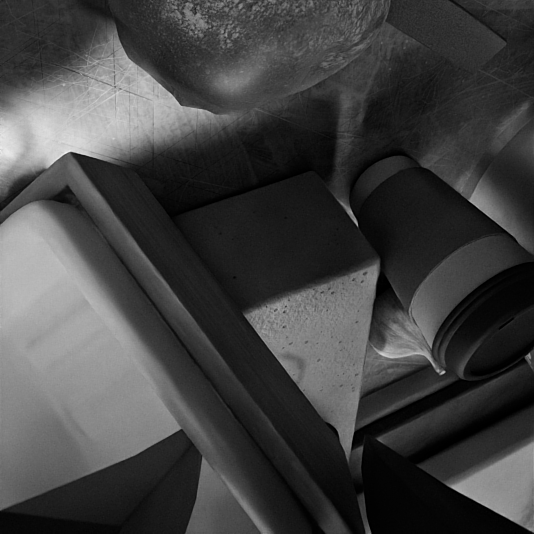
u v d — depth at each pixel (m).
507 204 0.378
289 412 0.180
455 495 0.141
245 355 0.182
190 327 0.170
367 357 0.487
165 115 0.290
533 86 0.385
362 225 0.353
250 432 0.168
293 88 0.236
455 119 0.373
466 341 0.284
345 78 0.321
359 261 0.298
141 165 0.300
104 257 0.172
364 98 0.334
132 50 0.233
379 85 0.333
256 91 0.225
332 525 0.163
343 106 0.331
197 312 0.175
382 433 0.528
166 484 0.141
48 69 0.255
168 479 0.142
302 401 0.193
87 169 0.179
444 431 0.578
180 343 0.174
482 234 0.306
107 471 0.139
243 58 0.212
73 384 0.208
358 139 0.349
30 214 0.168
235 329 0.188
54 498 0.122
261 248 0.306
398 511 0.149
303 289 0.289
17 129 0.264
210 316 0.180
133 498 0.126
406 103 0.349
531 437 0.590
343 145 0.347
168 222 0.202
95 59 0.261
